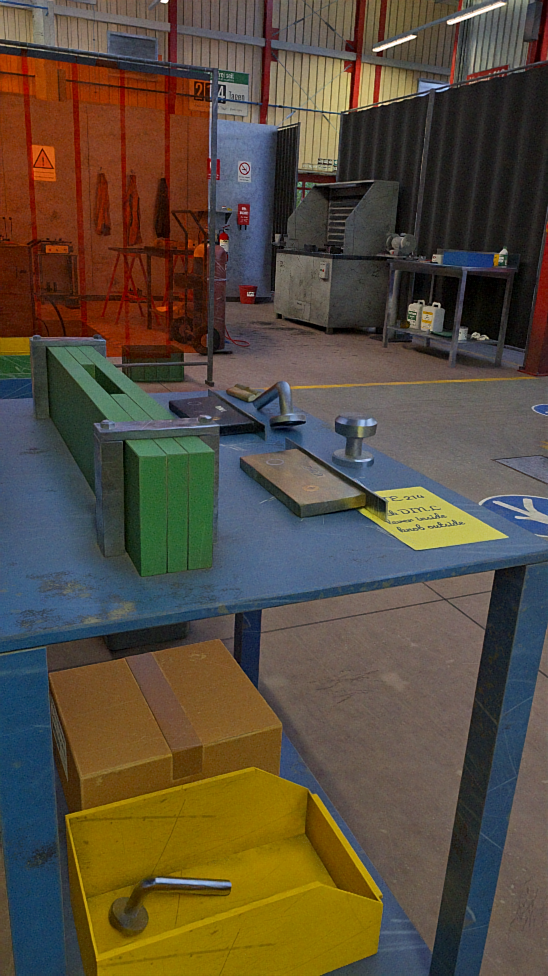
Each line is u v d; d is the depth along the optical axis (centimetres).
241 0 1499.6
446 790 150.0
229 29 1505.3
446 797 148.2
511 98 636.1
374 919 89.8
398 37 1463.9
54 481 78.3
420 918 121.5
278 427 104.2
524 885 128.8
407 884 127.8
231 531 67.6
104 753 101.6
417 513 74.2
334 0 1572.1
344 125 895.4
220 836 103.3
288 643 200.6
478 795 76.2
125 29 1433.9
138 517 56.7
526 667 71.0
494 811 76.5
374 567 61.8
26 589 55.2
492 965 114.3
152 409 68.8
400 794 148.3
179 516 57.6
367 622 213.6
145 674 119.7
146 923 93.1
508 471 360.7
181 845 101.0
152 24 1437.6
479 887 79.9
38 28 1322.9
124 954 75.2
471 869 78.6
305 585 58.0
